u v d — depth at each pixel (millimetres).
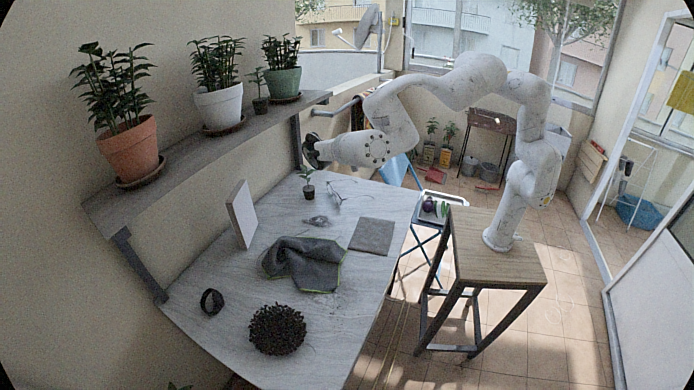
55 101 250
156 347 562
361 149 448
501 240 747
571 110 1890
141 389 485
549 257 1575
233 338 514
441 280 1514
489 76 422
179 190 622
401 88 439
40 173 251
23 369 204
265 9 707
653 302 692
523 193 608
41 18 182
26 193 230
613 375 730
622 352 759
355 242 802
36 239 252
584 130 1908
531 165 541
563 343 988
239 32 650
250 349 496
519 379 890
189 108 585
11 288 205
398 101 462
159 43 425
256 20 693
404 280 1531
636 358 648
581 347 930
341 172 1787
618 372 704
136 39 366
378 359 1104
